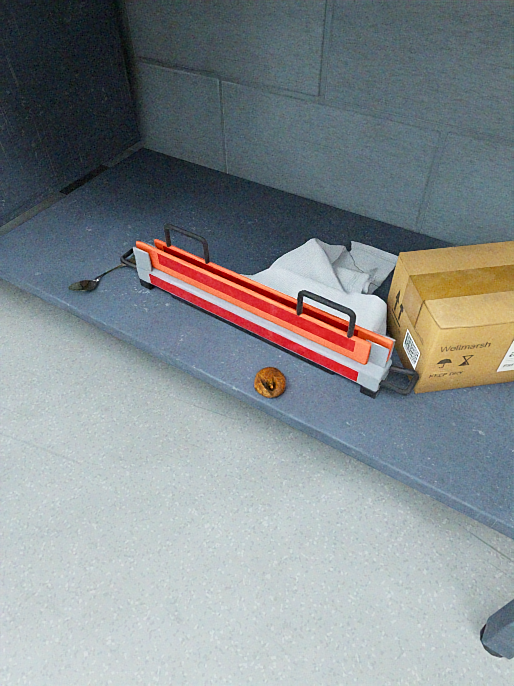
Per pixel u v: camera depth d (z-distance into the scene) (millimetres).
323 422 645
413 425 639
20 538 821
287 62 875
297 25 824
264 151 1024
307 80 876
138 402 1001
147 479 887
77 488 878
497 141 777
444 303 603
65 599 757
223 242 909
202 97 1021
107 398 1009
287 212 970
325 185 997
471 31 700
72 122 975
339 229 929
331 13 786
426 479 588
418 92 790
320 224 941
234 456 915
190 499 861
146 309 794
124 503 858
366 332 632
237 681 682
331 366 672
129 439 944
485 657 696
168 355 729
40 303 1204
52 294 822
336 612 737
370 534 814
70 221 964
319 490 867
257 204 991
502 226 857
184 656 704
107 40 971
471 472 593
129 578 775
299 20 817
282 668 692
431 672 685
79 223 959
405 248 886
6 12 790
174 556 796
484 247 675
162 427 960
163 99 1080
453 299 608
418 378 637
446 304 602
